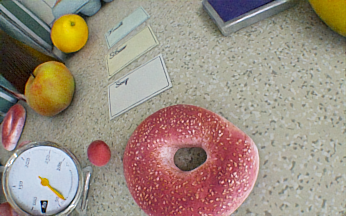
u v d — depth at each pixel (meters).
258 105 0.131
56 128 0.229
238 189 0.096
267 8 0.151
